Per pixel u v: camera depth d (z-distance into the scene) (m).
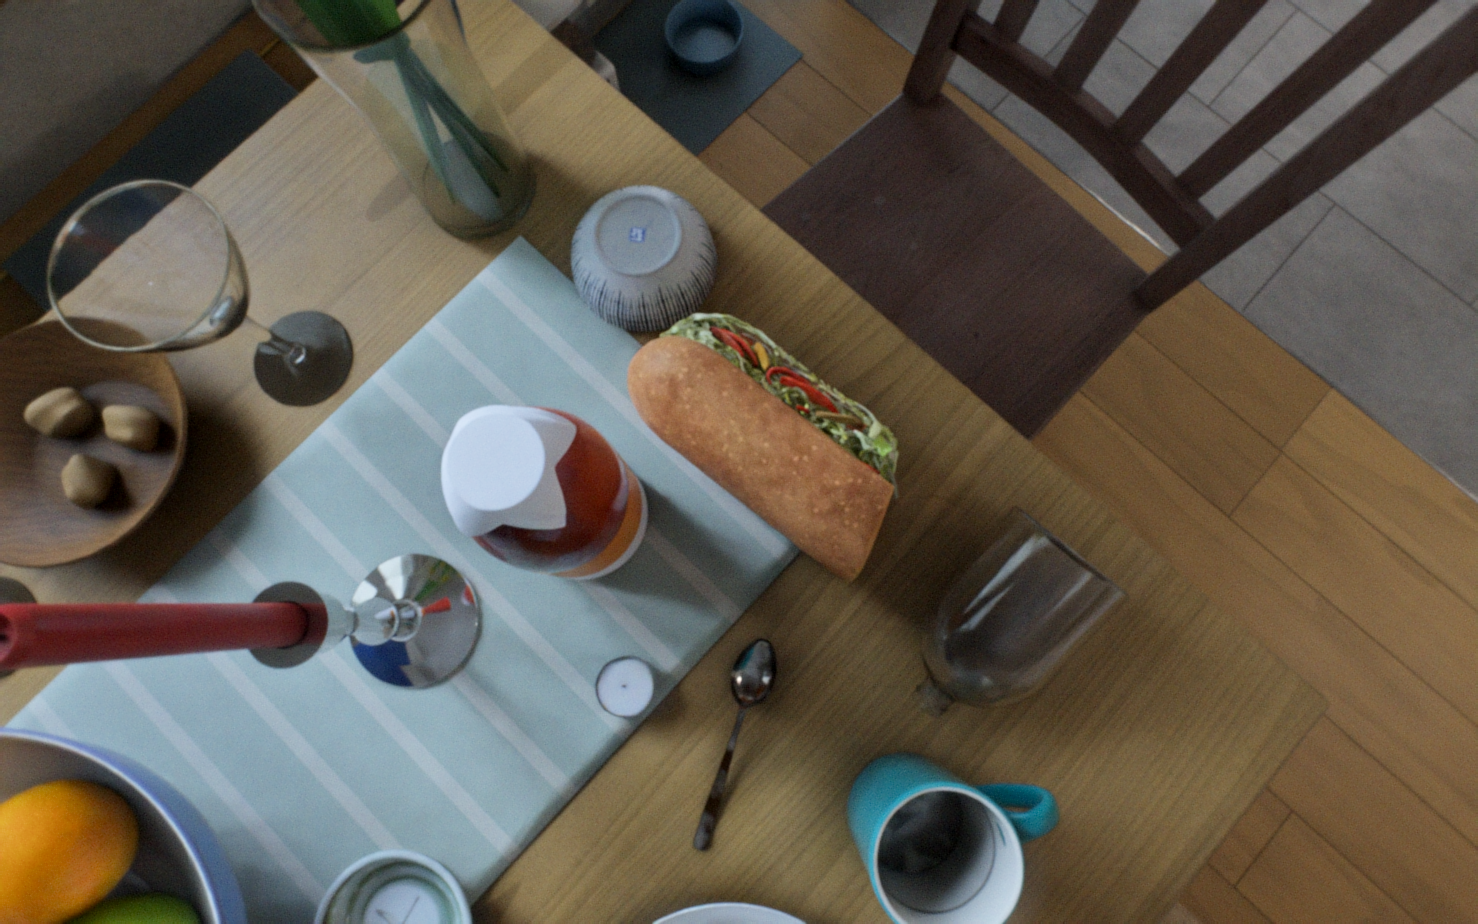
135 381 0.503
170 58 0.889
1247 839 1.153
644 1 1.415
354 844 0.455
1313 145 0.589
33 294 0.794
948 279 0.832
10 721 0.469
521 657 0.475
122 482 0.491
